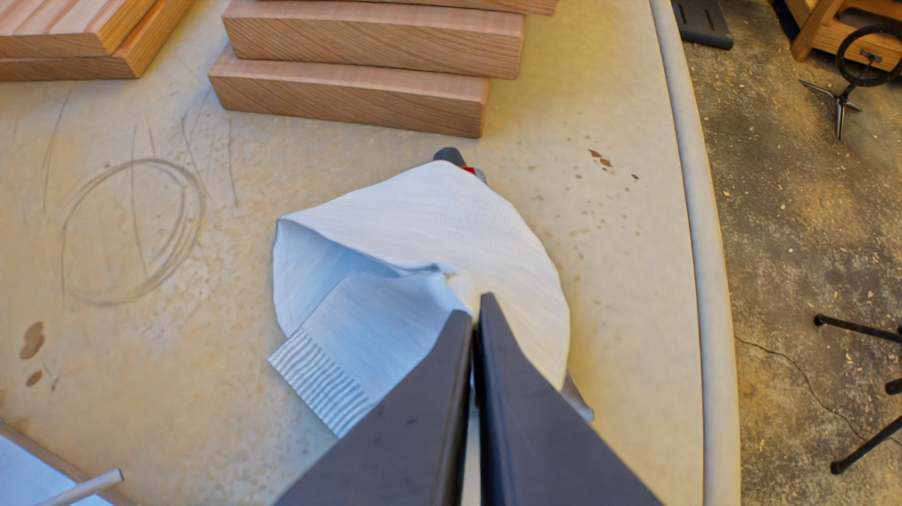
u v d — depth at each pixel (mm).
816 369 1058
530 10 180
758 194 1321
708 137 1424
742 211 1289
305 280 178
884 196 1340
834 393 1025
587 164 209
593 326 173
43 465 129
